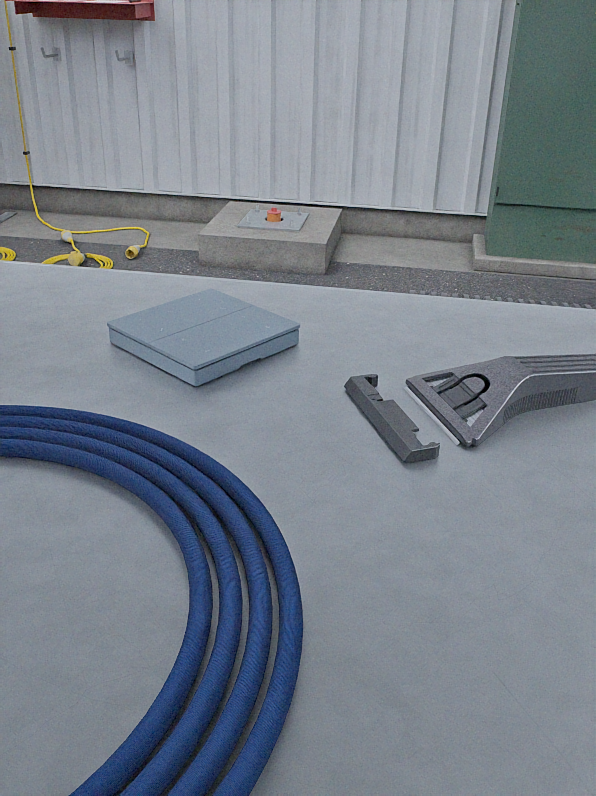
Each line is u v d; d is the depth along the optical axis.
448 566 0.295
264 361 0.444
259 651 0.247
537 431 0.384
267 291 0.539
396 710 0.237
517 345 0.471
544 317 0.510
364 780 0.217
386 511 0.324
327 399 0.407
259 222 3.576
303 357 0.450
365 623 0.269
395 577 0.289
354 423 0.386
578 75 3.102
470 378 0.400
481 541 0.309
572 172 3.277
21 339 0.462
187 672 0.239
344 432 0.379
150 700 0.239
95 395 0.405
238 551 0.300
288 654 0.246
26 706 0.235
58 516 0.316
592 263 3.458
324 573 0.290
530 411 0.401
